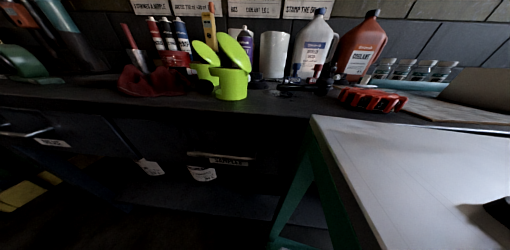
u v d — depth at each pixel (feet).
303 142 0.613
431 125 0.571
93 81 0.901
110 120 0.827
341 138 0.378
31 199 2.600
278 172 0.957
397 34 1.955
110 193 2.139
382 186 0.232
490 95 0.857
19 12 1.562
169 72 0.833
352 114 0.654
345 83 1.573
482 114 0.710
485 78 0.886
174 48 2.065
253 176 2.719
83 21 2.268
